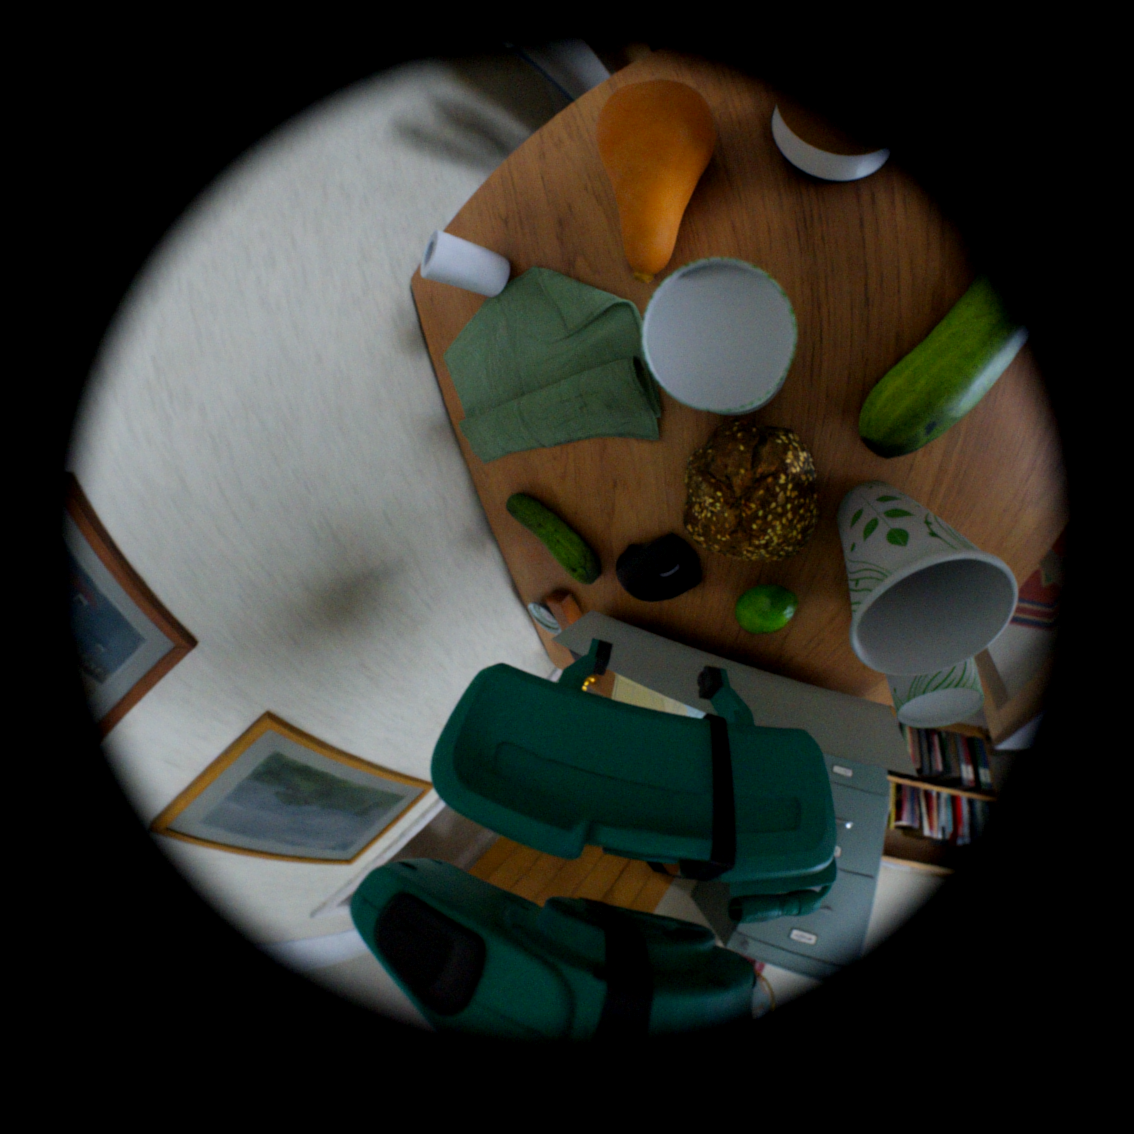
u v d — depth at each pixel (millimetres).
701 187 54
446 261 116
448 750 71
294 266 106
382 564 336
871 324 52
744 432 131
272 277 93
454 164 149
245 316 92
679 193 53
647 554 236
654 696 459
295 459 206
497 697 101
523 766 77
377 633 340
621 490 243
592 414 199
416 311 263
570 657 626
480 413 303
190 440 91
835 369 81
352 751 295
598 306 138
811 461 112
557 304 157
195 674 103
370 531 312
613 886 532
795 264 60
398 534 350
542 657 749
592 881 568
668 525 231
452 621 463
